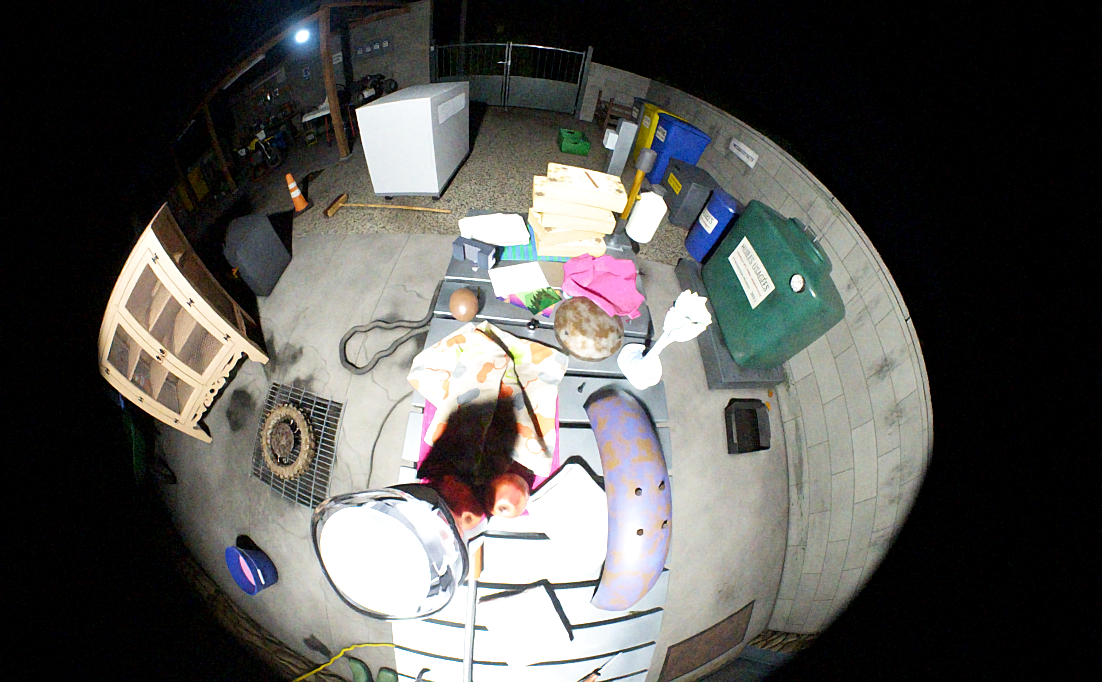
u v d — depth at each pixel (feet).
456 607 0.813
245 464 2.531
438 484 0.785
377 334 4.389
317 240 5.606
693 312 1.206
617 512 0.938
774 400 4.370
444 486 0.794
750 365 3.974
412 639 0.615
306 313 4.422
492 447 1.318
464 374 1.459
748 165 5.153
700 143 6.619
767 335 3.337
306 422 3.141
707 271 5.102
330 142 10.290
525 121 11.816
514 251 2.140
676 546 2.837
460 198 6.817
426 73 10.465
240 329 3.036
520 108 13.822
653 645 0.613
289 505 2.474
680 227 7.403
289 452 2.787
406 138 4.797
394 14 6.015
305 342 4.088
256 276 3.955
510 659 0.575
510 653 0.605
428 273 5.240
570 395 1.551
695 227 6.258
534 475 1.284
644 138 8.728
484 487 1.222
